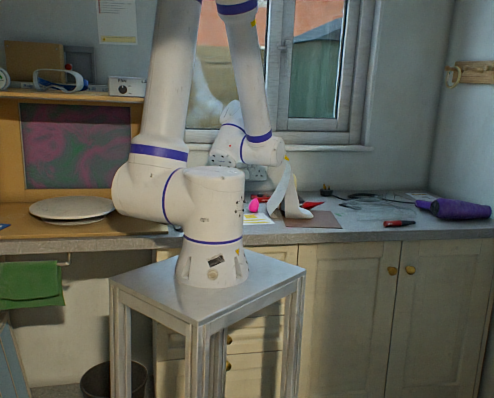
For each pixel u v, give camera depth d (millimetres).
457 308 1994
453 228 1855
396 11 2223
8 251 1530
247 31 1382
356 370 1971
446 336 2019
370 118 2328
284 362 1476
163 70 1318
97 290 2266
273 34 2185
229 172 1274
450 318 2000
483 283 1987
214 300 1198
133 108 1910
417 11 2243
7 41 1814
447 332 2015
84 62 2001
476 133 2127
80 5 1955
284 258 1786
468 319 2020
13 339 2106
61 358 2314
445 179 2338
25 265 1588
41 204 1748
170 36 1316
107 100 1682
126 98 1645
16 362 2101
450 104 2298
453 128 2277
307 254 1793
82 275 2233
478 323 2033
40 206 1723
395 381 2022
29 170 1908
